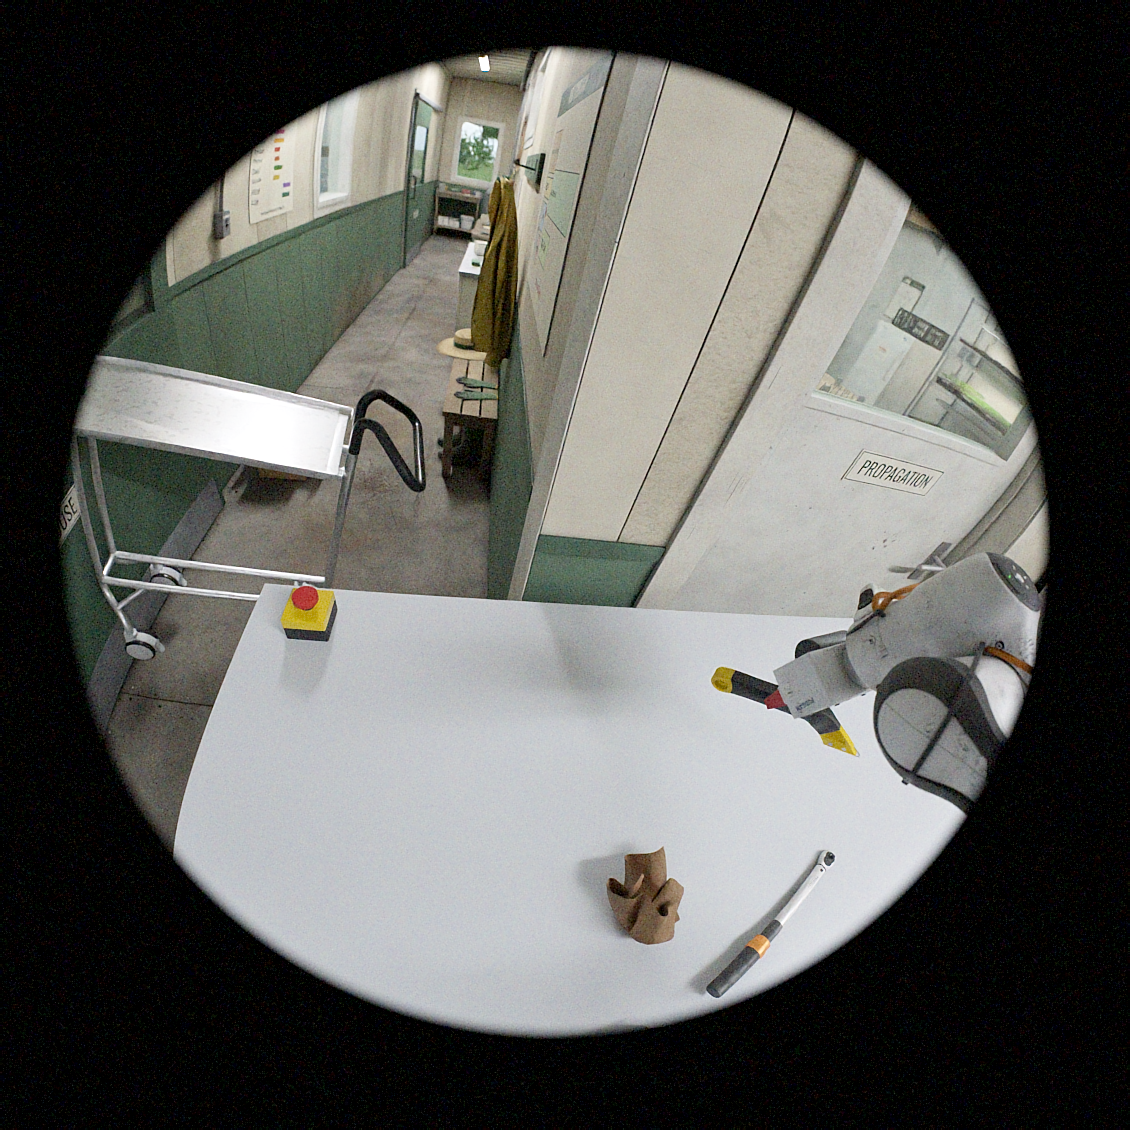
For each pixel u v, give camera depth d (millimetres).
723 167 432
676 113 391
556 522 796
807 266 514
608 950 471
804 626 969
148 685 1325
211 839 452
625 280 518
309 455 1043
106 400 840
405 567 1989
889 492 972
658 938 454
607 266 509
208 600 1626
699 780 660
